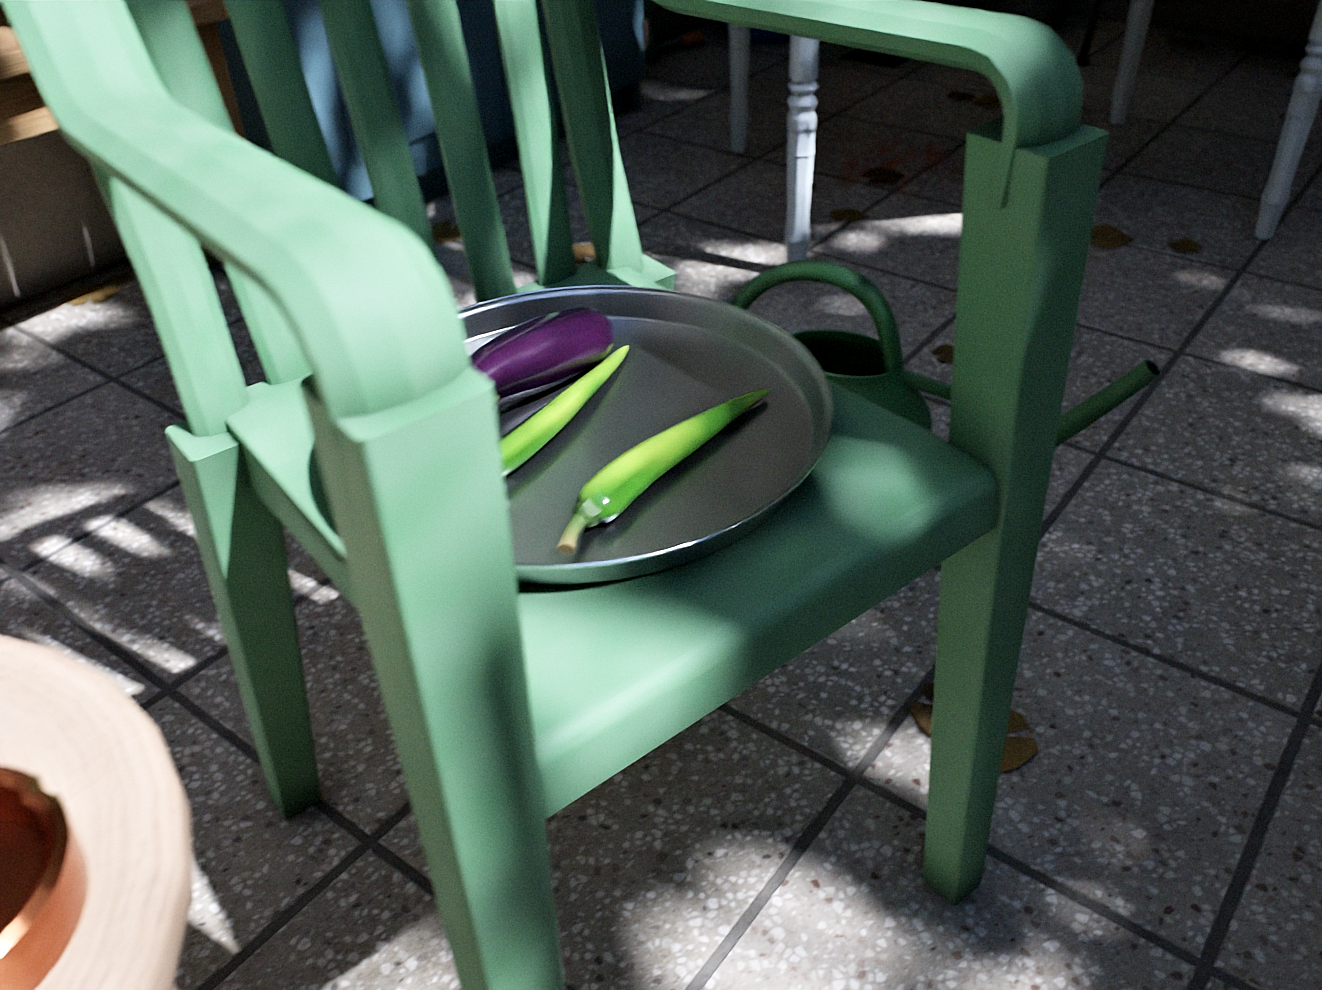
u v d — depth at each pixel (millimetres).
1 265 1755
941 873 880
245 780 1012
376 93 718
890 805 965
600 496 590
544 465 646
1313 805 951
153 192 432
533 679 517
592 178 818
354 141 1851
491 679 434
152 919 409
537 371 679
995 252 568
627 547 584
